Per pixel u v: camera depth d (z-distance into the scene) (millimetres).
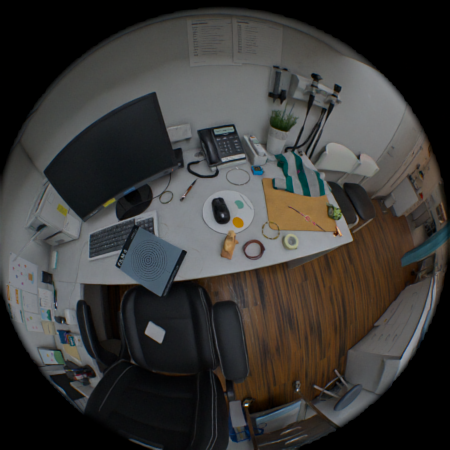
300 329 925
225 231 498
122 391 185
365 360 403
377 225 1302
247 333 948
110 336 840
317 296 1030
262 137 677
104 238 467
